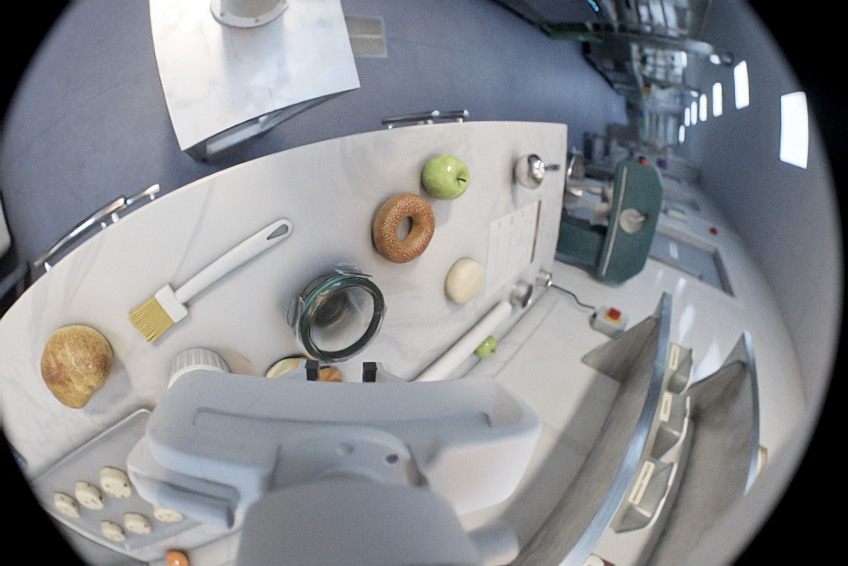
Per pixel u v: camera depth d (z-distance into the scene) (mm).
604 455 356
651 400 319
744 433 156
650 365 395
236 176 224
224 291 254
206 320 246
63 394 83
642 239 817
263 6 192
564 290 1041
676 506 236
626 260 910
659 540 191
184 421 76
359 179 324
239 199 235
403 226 402
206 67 214
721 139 1811
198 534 272
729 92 1120
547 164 685
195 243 216
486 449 87
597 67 3242
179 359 218
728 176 1670
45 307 85
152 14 109
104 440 143
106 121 410
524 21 1643
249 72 259
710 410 353
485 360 807
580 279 1140
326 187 299
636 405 353
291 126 969
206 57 207
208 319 248
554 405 649
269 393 117
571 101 2808
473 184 480
